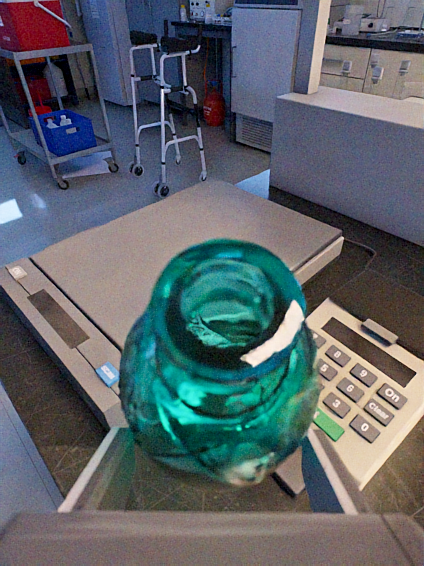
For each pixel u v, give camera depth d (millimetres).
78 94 4805
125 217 514
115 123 3878
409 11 2395
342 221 593
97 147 2645
